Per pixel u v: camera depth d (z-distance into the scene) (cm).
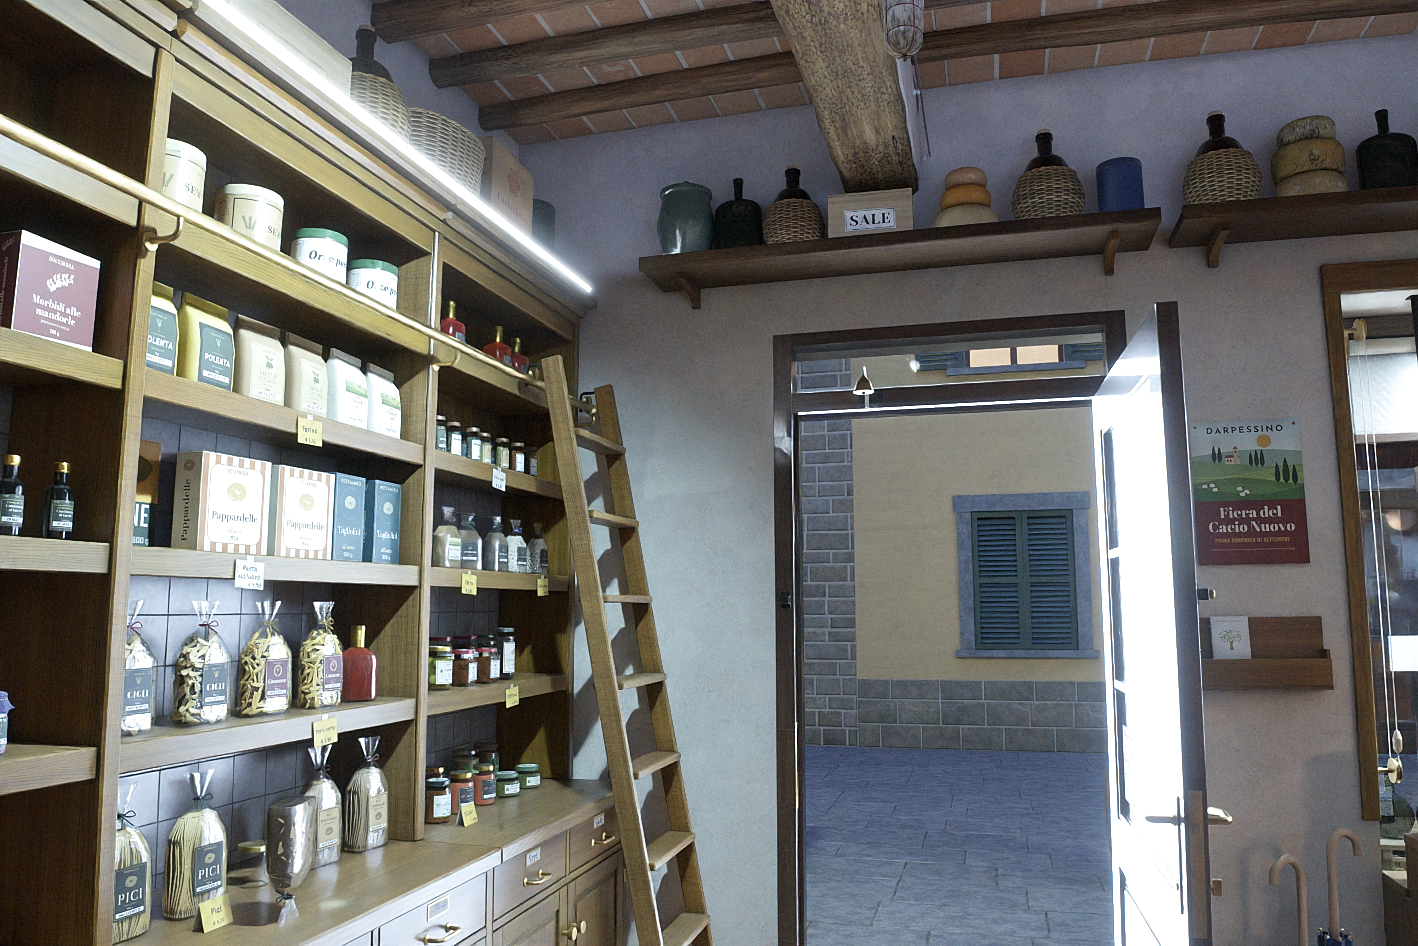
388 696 236.6
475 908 218.2
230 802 207.9
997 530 993.2
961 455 1007.2
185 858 169.8
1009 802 712.1
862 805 707.5
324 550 209.8
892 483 1022.9
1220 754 271.2
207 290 199.9
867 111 260.6
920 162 316.5
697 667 315.7
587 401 323.5
